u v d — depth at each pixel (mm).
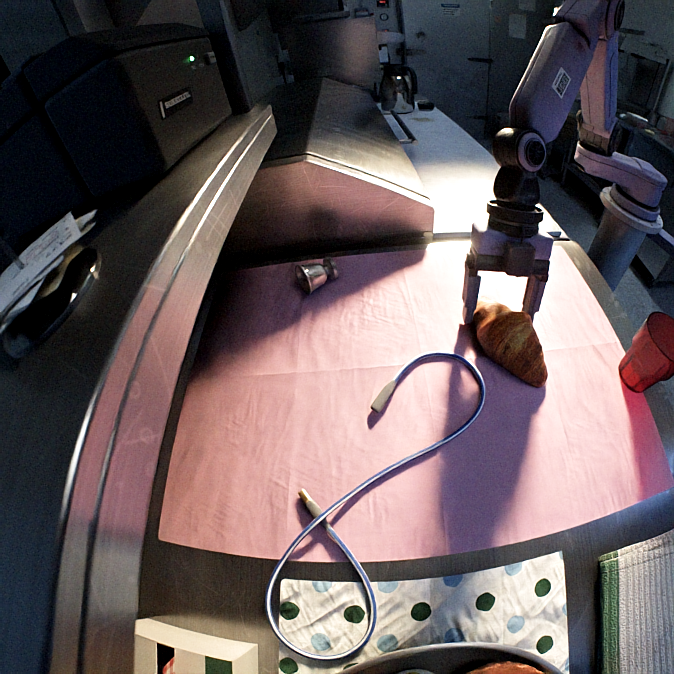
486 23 1858
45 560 50
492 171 673
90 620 52
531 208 278
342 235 539
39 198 186
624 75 1276
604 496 236
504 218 288
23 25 146
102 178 180
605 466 255
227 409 386
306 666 196
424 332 410
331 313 455
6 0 115
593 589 181
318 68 1189
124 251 135
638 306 1356
